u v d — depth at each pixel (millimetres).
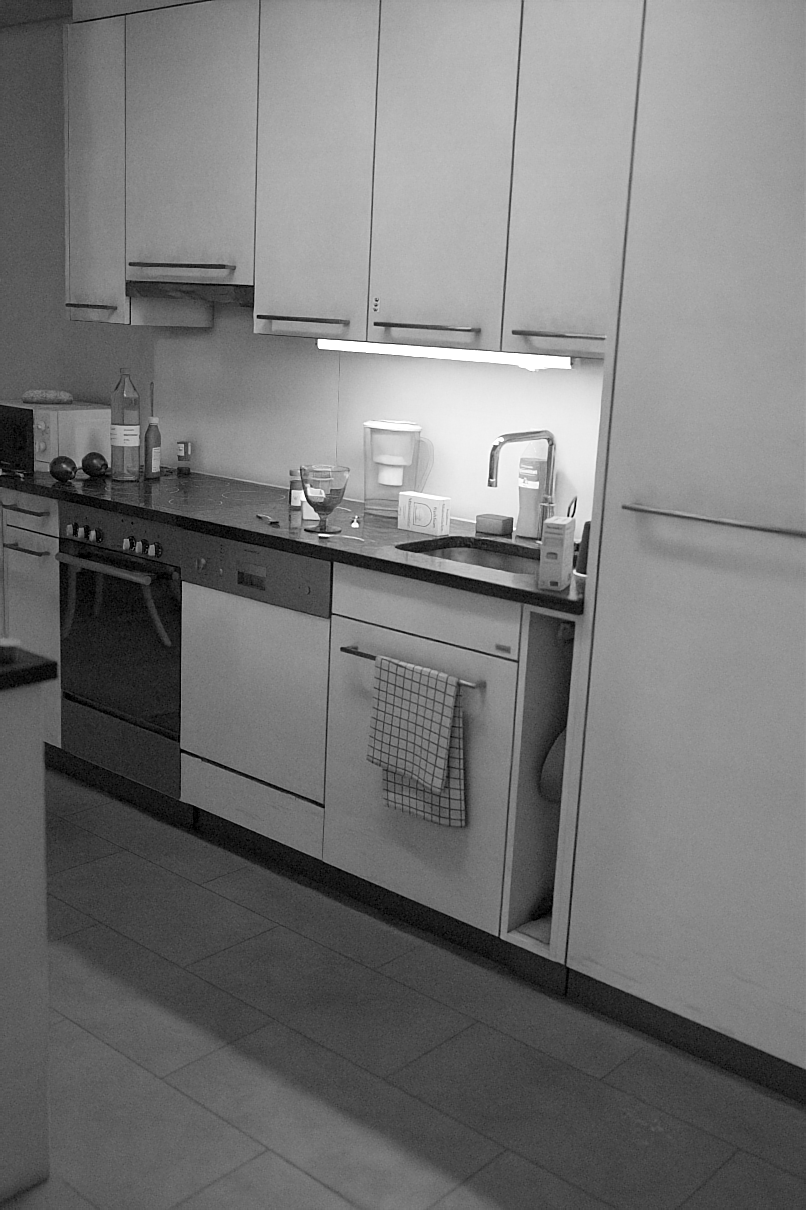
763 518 2328
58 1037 2599
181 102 3522
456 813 2875
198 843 3555
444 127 2959
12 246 4723
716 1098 2503
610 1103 2471
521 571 3199
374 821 3083
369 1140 2326
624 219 2427
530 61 2786
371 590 2985
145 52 3589
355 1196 2178
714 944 2516
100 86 3736
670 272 2381
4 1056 2070
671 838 2547
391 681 2922
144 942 2997
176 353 4196
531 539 3269
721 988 2520
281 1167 2242
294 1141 2313
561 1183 2236
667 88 2335
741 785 2431
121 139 3708
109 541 3617
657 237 2388
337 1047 2612
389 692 2930
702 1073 2584
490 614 2767
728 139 2273
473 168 2922
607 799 2634
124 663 3925
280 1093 2451
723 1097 2508
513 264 2887
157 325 3901
